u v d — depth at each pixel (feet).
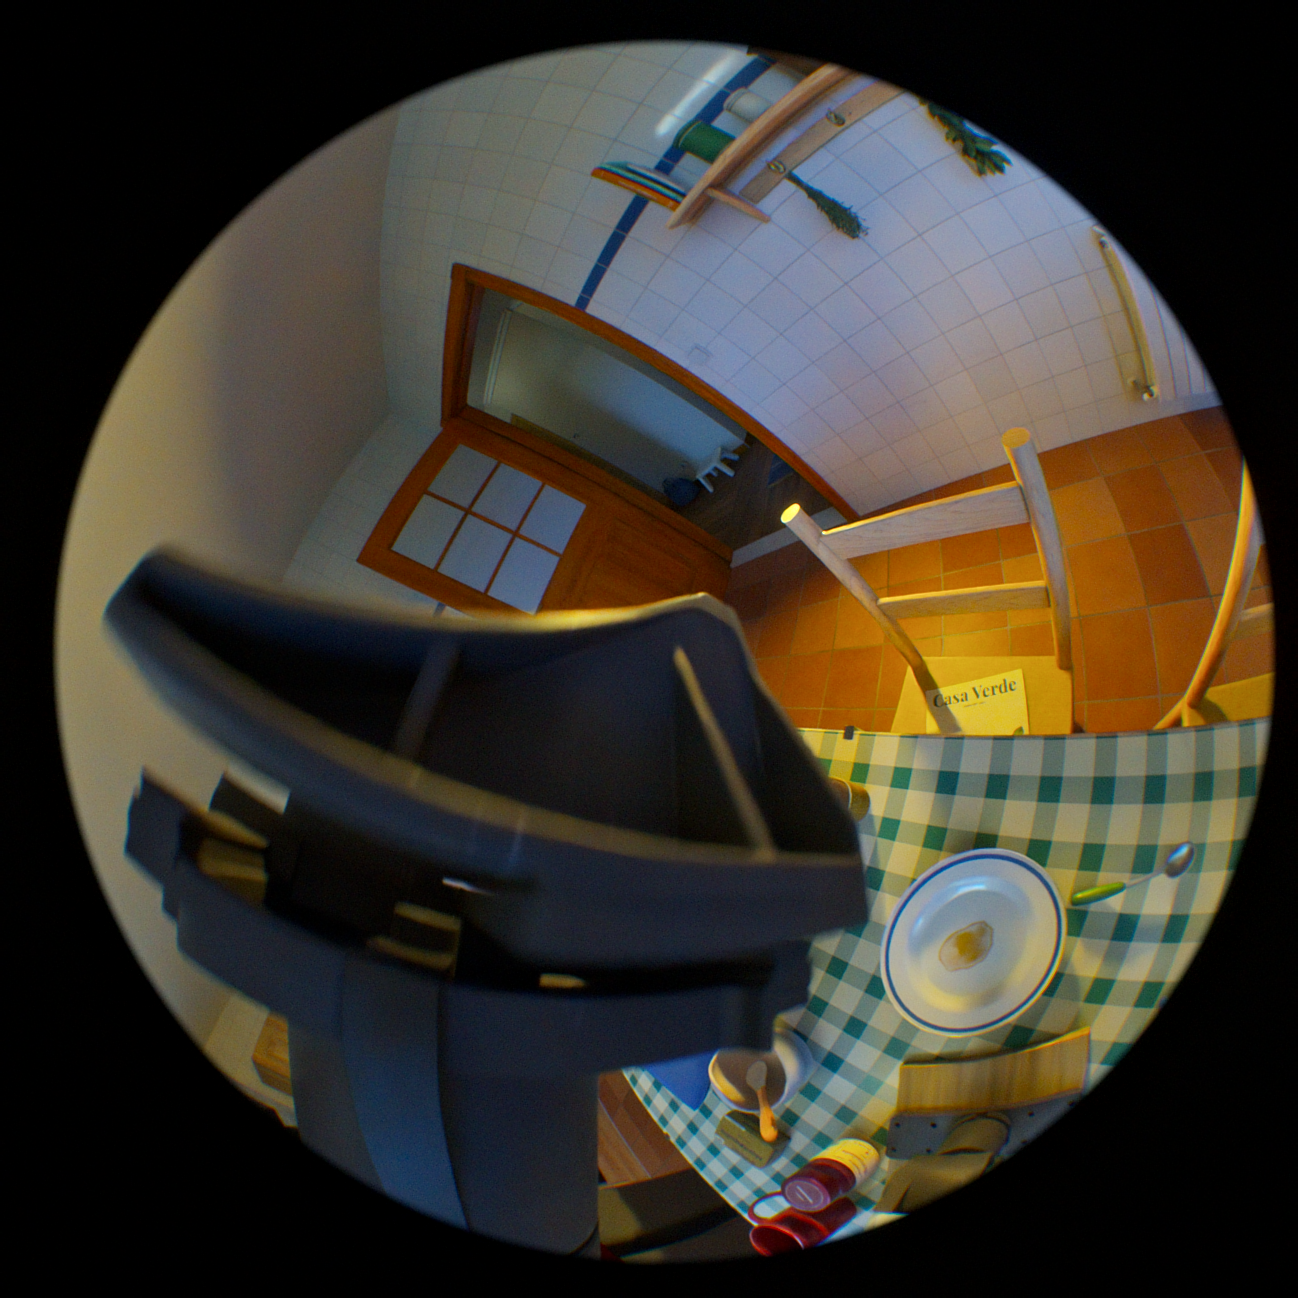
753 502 8.359
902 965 0.728
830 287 2.092
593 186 1.434
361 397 3.896
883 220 1.162
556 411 10.344
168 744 1.539
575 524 6.375
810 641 5.190
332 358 2.571
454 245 1.972
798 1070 0.663
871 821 1.177
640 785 0.170
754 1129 0.559
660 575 7.084
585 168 1.211
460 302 2.842
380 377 4.038
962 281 1.319
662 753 0.190
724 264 2.204
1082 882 0.404
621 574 6.689
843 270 1.854
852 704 4.139
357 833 0.211
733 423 9.691
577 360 8.158
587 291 2.777
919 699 2.054
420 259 2.055
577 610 6.255
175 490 1.050
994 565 2.908
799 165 0.922
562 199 1.572
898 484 4.178
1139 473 1.131
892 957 0.771
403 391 4.584
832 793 0.177
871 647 4.191
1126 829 0.342
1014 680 1.476
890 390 2.936
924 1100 0.302
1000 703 1.520
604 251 2.236
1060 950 0.329
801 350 2.950
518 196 1.468
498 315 6.400
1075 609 1.943
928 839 0.946
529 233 1.973
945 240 1.030
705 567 7.614
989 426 2.594
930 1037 0.494
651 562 7.015
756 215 1.497
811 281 2.107
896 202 0.920
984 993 0.457
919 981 0.653
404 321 3.049
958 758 0.978
